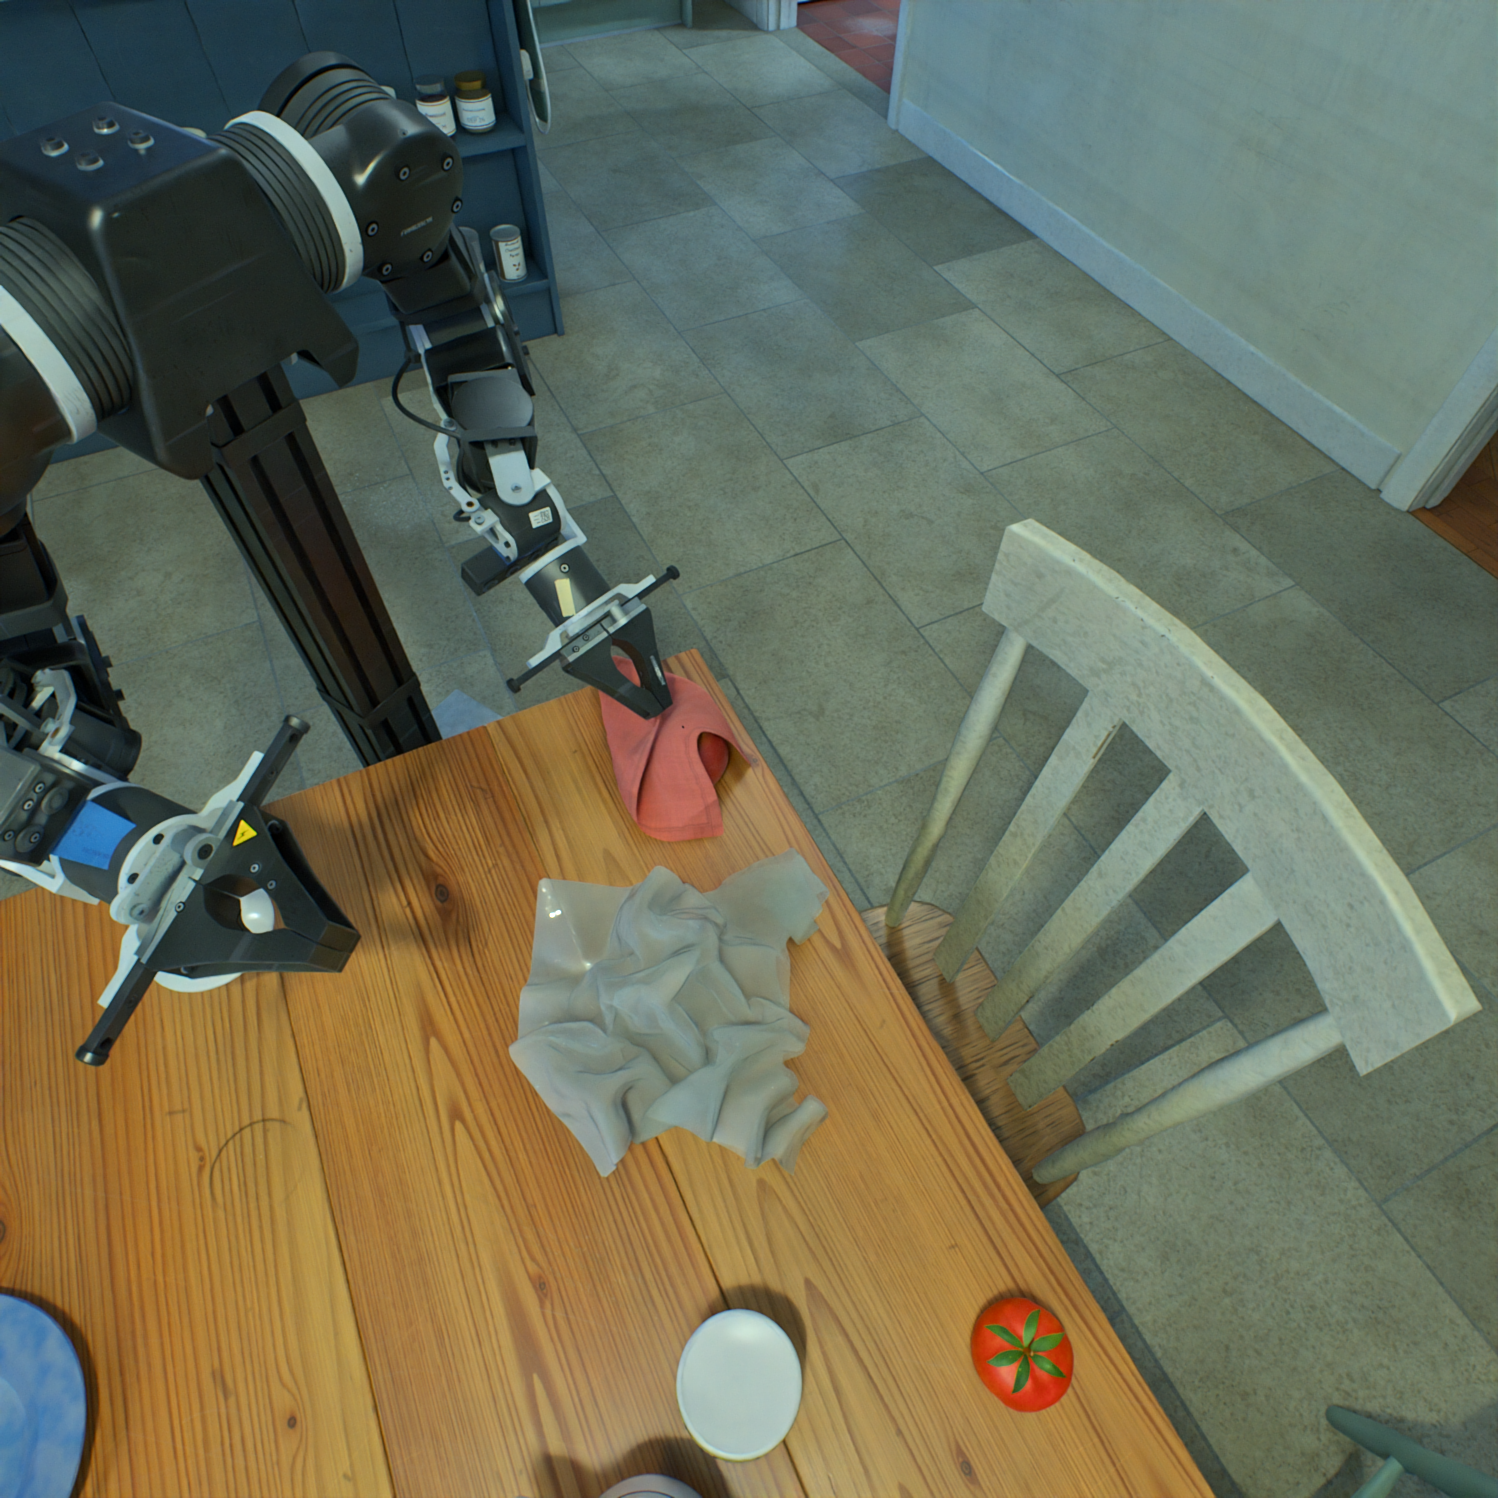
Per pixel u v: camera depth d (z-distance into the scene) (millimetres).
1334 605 2013
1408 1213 1332
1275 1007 1504
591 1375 587
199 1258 623
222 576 2048
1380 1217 1329
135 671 1893
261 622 1973
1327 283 2166
